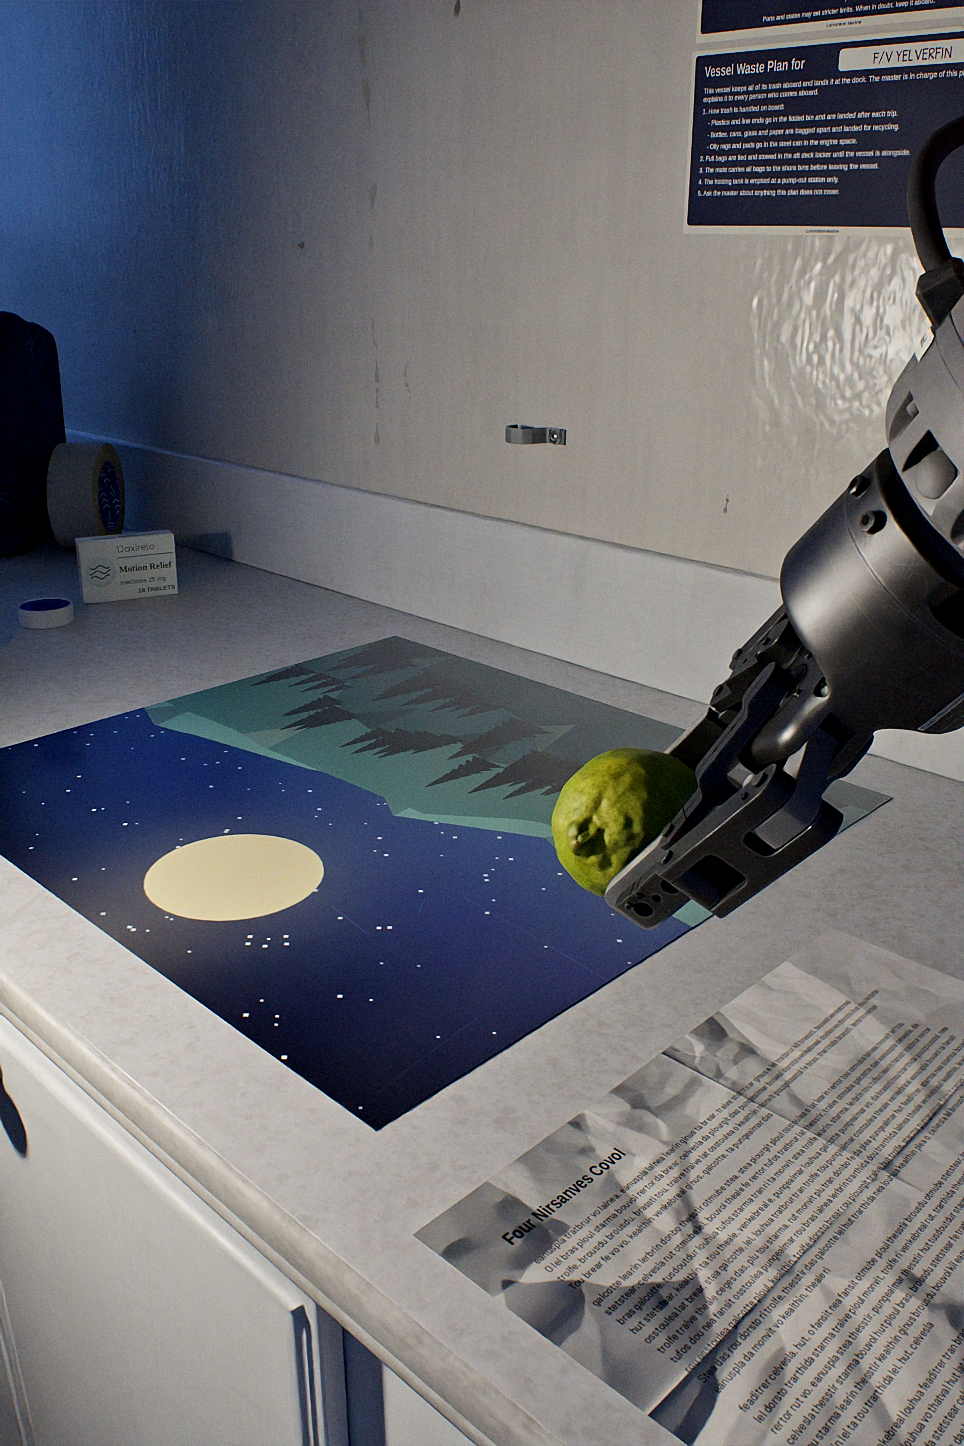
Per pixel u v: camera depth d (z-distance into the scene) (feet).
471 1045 1.746
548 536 3.277
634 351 2.985
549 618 3.352
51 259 4.829
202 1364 1.714
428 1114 1.609
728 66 2.606
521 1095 1.647
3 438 4.255
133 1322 1.875
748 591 2.877
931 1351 1.254
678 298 2.857
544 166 3.027
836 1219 1.433
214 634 3.564
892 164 2.418
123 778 2.600
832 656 1.113
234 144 3.848
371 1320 1.329
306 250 3.737
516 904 2.122
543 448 3.273
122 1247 1.815
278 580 4.136
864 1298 1.321
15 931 2.022
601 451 3.138
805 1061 1.717
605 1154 1.538
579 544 3.207
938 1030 1.786
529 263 3.141
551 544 3.277
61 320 4.894
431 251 3.371
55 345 4.590
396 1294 1.326
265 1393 1.582
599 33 2.814
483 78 3.087
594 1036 1.772
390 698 3.071
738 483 2.875
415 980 1.899
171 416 4.502
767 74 2.550
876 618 1.074
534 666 3.320
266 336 3.984
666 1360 1.246
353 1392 1.543
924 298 0.988
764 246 2.668
